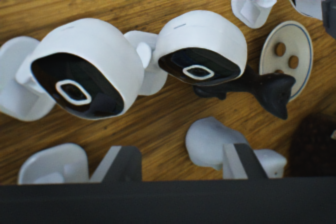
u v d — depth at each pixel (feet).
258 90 1.232
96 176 0.331
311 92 1.893
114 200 0.202
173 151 1.420
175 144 1.423
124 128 1.293
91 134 1.224
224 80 1.118
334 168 1.850
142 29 1.308
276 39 1.684
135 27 1.292
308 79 1.872
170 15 1.372
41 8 1.108
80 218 0.187
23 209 0.195
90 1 1.193
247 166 0.348
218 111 1.538
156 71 1.330
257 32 1.640
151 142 1.360
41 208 0.196
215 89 1.357
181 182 0.219
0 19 1.046
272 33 1.618
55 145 1.158
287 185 0.214
